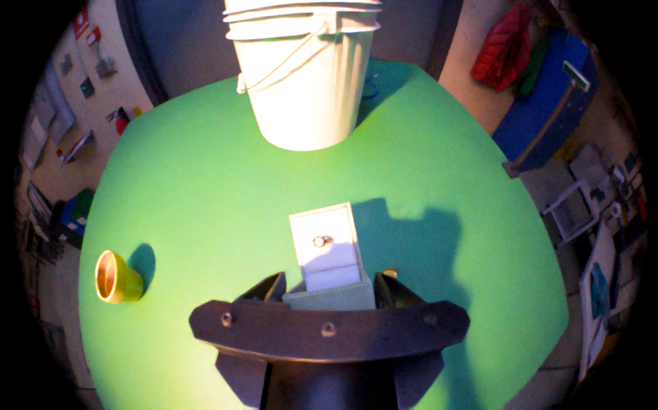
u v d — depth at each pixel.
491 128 1.629
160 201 0.377
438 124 0.538
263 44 0.232
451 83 1.114
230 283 0.304
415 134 0.502
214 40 0.668
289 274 0.319
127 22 0.249
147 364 0.190
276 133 0.418
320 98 0.334
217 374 0.219
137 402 0.116
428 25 0.787
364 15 0.219
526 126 1.209
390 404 0.052
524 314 0.260
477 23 0.651
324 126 0.399
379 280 0.124
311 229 0.189
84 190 0.811
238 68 0.865
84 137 0.515
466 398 0.190
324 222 0.189
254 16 0.182
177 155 0.451
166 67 0.661
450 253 0.341
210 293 0.291
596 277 0.312
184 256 0.319
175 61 0.661
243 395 0.054
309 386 0.053
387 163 0.443
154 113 0.588
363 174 0.425
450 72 1.028
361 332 0.060
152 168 0.429
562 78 0.561
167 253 0.318
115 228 0.329
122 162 0.449
